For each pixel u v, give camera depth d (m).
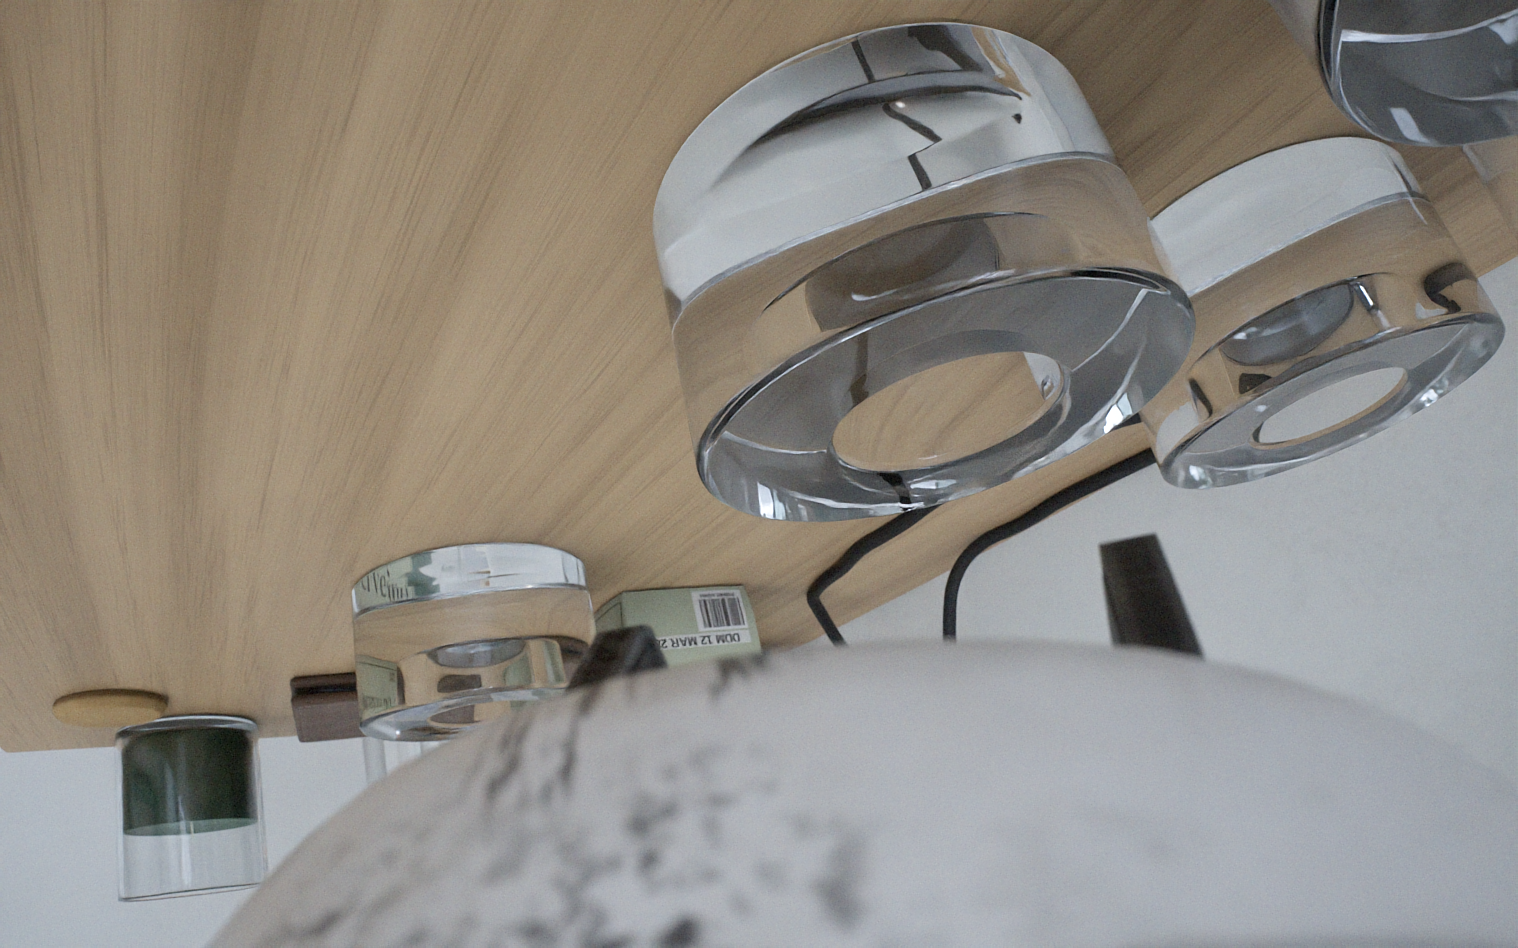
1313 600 0.324
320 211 0.145
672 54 0.132
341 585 0.312
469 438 0.233
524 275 0.176
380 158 0.138
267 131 0.126
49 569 0.246
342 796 1.720
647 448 0.262
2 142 0.113
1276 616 0.336
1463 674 0.275
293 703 0.405
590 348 0.206
